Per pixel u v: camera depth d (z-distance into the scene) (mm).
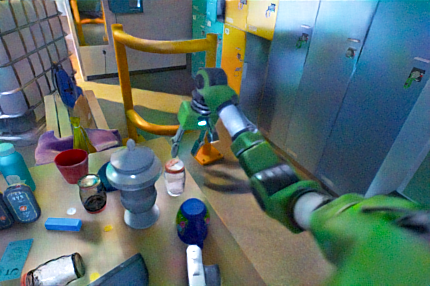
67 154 957
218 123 2966
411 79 1359
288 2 1960
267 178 495
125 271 617
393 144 1556
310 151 2129
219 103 598
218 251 764
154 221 826
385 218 257
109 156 1092
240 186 2147
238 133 573
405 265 121
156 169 726
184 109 688
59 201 879
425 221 200
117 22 3529
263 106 2520
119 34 1844
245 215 1902
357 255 124
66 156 957
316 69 1886
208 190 2086
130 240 775
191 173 2240
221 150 2542
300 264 1614
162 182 985
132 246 760
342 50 1677
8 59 2063
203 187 2110
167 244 772
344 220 277
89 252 736
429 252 128
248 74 2773
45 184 938
